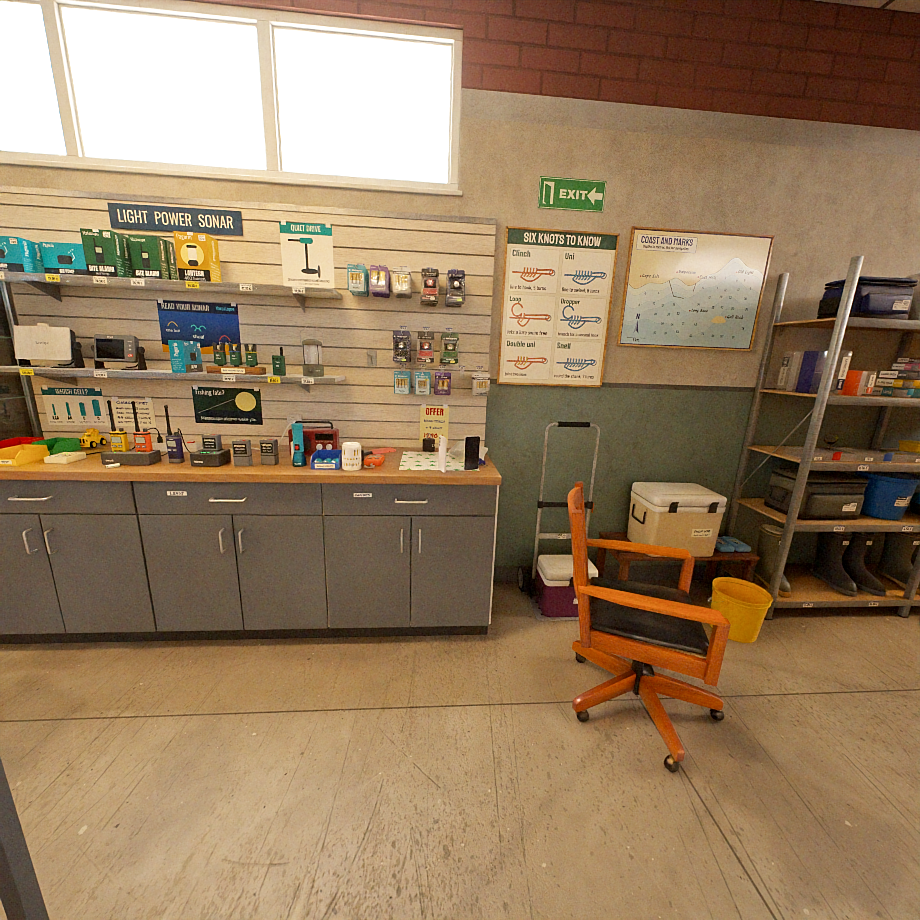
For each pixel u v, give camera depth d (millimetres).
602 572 2677
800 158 2206
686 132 2132
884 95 2162
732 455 2607
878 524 2296
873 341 2493
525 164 2111
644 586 1792
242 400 2262
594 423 2484
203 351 2184
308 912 1072
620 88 2060
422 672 1900
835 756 1561
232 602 1943
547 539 2653
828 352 2049
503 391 2393
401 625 2045
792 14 2039
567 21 1974
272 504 1840
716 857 1226
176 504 1806
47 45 1866
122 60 1935
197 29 1928
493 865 1186
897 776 1493
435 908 1089
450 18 1936
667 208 2216
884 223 2325
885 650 2170
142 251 1929
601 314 2319
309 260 2116
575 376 2395
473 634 2170
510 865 1188
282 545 1892
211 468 1832
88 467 1779
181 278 1912
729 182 2208
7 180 1958
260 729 1584
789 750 1579
